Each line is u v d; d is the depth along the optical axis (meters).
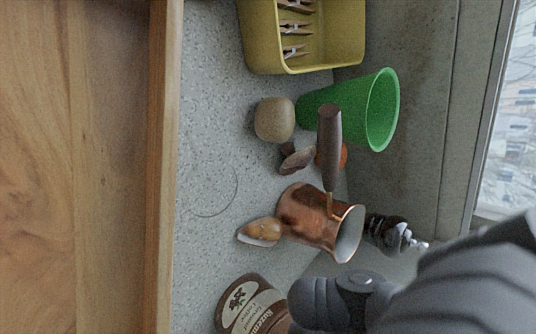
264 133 0.215
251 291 0.244
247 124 0.235
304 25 0.258
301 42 0.265
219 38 0.198
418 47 0.240
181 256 0.209
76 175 0.139
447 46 0.222
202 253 0.224
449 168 0.284
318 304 0.085
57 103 0.127
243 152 0.238
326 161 0.161
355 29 0.257
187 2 0.175
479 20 0.203
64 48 0.126
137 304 0.178
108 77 0.141
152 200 0.151
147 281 0.166
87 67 0.134
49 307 0.141
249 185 0.252
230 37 0.205
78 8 0.127
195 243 0.217
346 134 0.225
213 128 0.209
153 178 0.148
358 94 0.202
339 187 0.398
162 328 0.152
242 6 0.192
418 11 0.225
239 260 0.261
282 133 0.211
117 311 0.169
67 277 0.144
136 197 0.164
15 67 0.115
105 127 0.144
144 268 0.174
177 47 0.128
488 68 0.215
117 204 0.156
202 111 0.199
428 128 0.272
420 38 0.235
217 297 0.248
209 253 0.230
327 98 0.234
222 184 0.227
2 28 0.110
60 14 0.122
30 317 0.135
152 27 0.146
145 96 0.157
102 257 0.156
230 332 0.223
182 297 0.217
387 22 0.249
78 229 0.144
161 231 0.140
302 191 0.283
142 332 0.183
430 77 0.245
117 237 0.160
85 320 0.155
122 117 0.150
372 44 0.271
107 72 0.140
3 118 0.115
